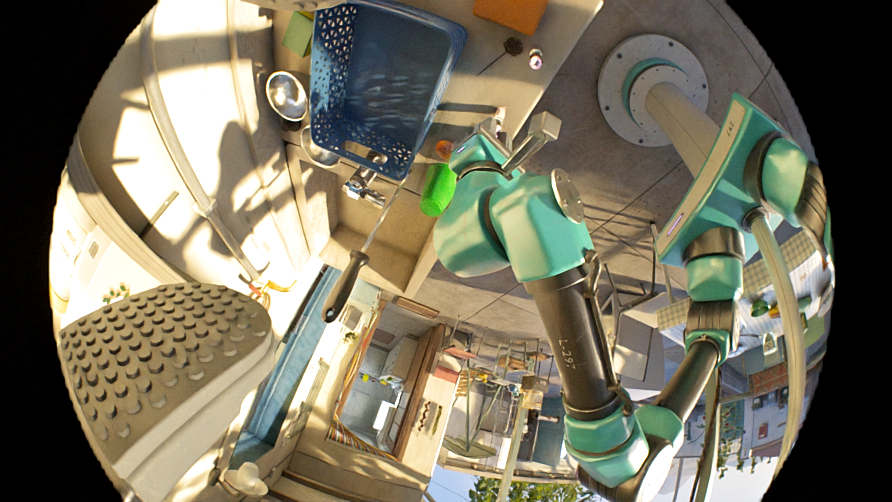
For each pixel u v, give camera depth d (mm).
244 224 591
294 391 1835
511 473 3004
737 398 981
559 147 1168
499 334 3600
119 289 169
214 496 651
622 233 1475
